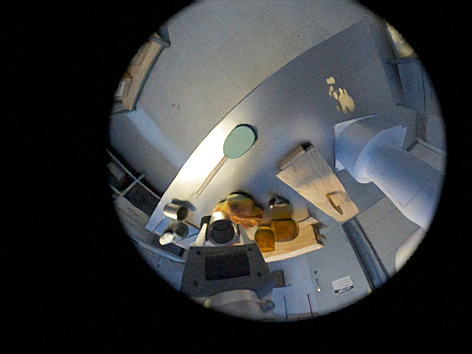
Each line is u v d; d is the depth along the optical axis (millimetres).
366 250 990
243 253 108
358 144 171
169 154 1108
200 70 763
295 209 342
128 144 956
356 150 173
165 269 898
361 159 170
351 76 170
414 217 77
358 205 391
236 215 261
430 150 1057
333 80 173
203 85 831
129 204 793
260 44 723
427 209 62
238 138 205
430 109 591
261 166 249
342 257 897
